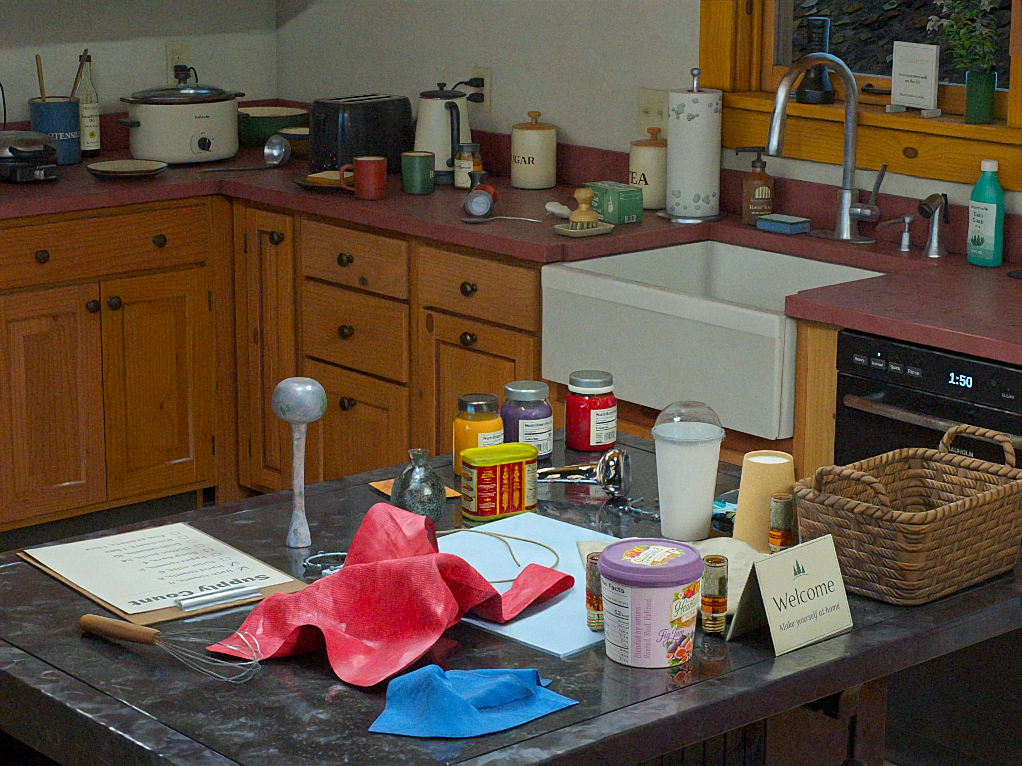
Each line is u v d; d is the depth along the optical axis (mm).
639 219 5297
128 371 5859
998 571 2783
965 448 4240
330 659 2453
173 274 5887
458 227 5224
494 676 2389
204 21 6544
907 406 4328
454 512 3034
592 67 5737
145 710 2358
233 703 2378
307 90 6639
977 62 4808
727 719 2409
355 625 2552
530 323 5108
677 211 5327
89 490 5839
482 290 5215
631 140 5672
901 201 5039
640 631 2470
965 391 4215
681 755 2832
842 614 2607
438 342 5374
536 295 5093
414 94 6277
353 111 5871
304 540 2885
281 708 2365
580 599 2687
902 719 4456
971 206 4799
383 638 2530
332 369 5694
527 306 5107
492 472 2983
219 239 5984
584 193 5113
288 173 5998
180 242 5883
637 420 4925
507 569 2793
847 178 5059
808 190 5236
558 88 5841
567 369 4990
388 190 5735
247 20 6639
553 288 4980
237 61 6642
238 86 6660
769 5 5349
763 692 2440
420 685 2344
